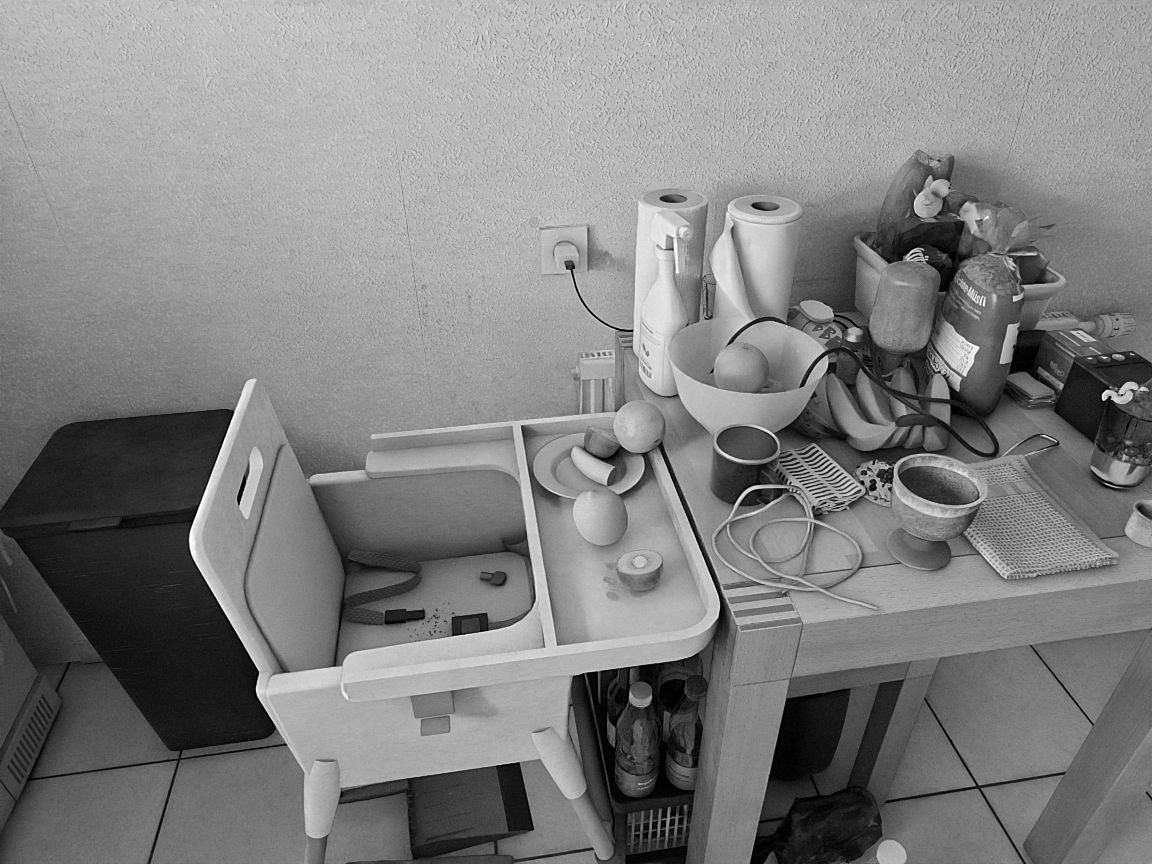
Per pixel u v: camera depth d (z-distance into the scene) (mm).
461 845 1394
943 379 1142
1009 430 1135
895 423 1028
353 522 1168
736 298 1144
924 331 1148
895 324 1144
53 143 1162
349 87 1180
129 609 1311
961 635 899
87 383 1382
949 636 896
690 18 1198
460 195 1296
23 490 1226
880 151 1362
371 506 1157
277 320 1369
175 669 1420
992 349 1091
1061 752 1544
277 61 1146
